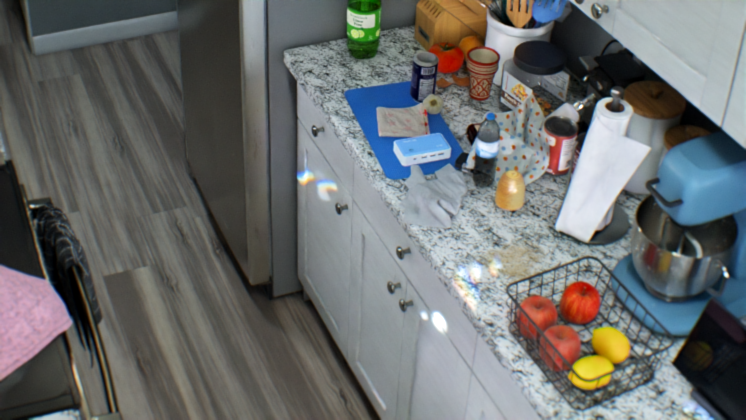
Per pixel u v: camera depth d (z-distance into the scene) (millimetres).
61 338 1890
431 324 2293
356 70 2721
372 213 2506
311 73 2703
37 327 1896
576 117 2400
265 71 2834
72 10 4445
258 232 3086
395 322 2498
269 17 2747
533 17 2720
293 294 3297
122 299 3244
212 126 3219
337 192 2713
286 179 3031
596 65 2368
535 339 1842
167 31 4663
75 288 2360
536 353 1856
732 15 1651
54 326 1904
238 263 3412
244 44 2756
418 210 2249
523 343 1923
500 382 2019
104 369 1969
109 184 3735
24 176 3751
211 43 3037
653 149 2246
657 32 1858
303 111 2849
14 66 4380
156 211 3620
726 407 1744
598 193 2131
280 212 3082
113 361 3017
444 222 2202
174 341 3101
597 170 2101
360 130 2498
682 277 1875
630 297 1984
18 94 4202
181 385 2952
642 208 2004
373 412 2893
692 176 1813
